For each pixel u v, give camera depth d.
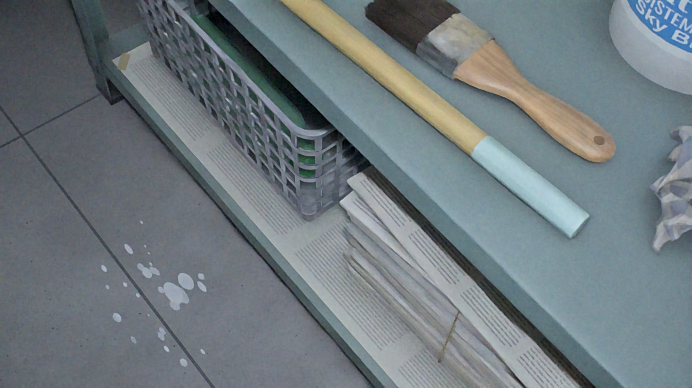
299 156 0.966
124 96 1.112
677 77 0.619
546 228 0.555
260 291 1.034
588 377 0.524
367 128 0.594
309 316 1.019
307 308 0.954
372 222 0.813
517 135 0.598
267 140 0.917
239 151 1.041
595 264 0.542
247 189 1.010
